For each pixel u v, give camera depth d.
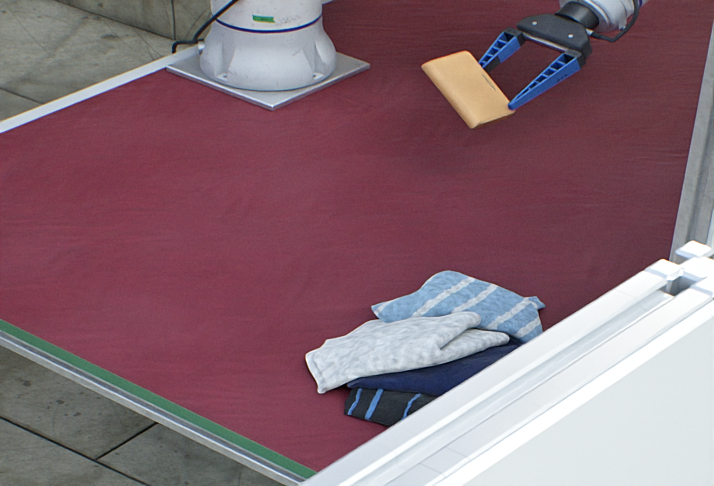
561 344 0.617
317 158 2.628
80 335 2.249
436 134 2.700
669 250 2.466
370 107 2.759
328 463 2.068
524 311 2.261
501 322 2.216
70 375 2.276
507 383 0.599
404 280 2.379
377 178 2.589
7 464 3.092
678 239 1.499
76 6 4.527
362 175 2.594
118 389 2.244
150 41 4.402
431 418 0.580
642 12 3.072
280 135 2.678
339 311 2.315
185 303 2.315
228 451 2.162
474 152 2.661
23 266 2.368
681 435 0.678
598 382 0.600
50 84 4.203
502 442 0.572
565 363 0.618
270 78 2.746
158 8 4.364
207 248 2.422
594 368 0.606
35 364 3.325
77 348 2.227
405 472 0.558
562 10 2.546
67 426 3.182
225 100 2.758
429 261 2.418
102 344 2.236
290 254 2.418
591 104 2.797
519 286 2.379
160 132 2.670
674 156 2.676
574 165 2.642
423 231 2.479
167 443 3.156
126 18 4.452
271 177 2.579
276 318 2.296
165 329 2.267
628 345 0.618
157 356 2.220
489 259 2.429
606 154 2.672
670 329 0.626
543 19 2.553
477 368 2.107
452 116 2.747
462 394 0.591
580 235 2.487
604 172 2.629
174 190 2.539
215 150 2.634
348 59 2.862
